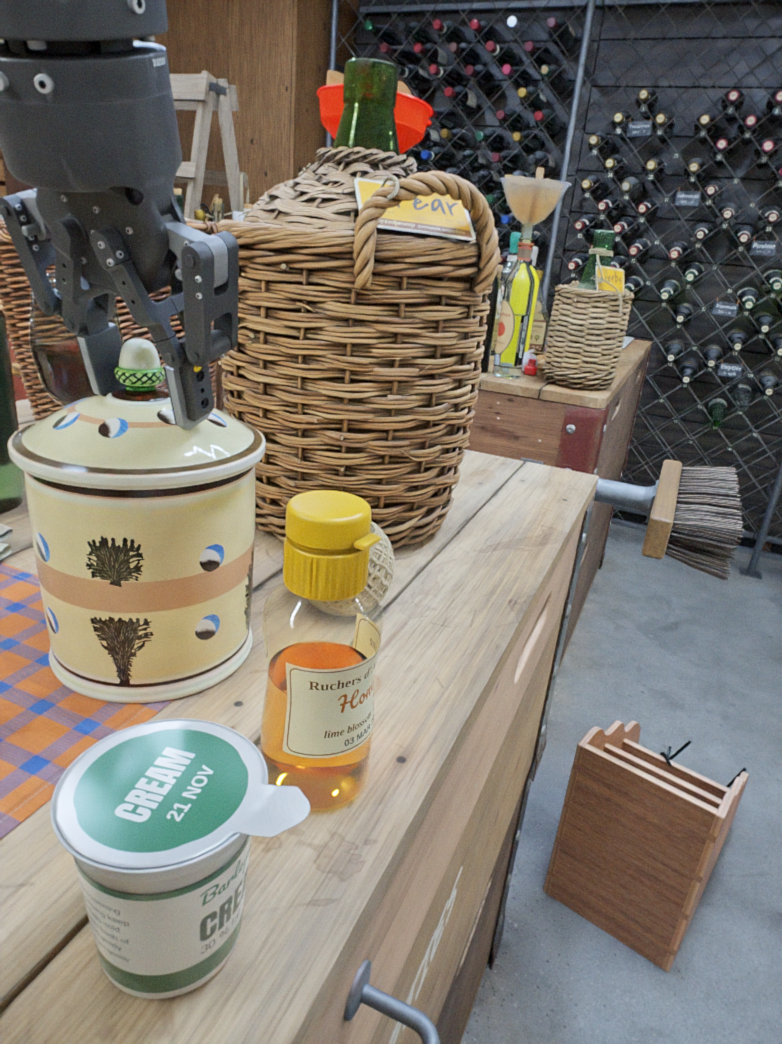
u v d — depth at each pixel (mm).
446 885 517
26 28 248
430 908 474
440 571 603
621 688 1955
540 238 2808
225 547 398
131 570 370
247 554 424
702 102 2534
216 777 254
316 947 278
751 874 1394
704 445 2908
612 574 2649
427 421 578
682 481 957
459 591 572
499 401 1474
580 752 1180
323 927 286
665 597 2506
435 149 2758
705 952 1227
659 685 1985
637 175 2691
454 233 519
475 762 504
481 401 1491
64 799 238
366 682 328
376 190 482
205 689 425
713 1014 1127
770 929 1281
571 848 1246
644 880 1167
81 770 251
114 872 215
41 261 360
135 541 364
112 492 353
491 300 1476
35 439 369
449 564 618
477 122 2861
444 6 2735
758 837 1486
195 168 2248
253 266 531
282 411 557
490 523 716
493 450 1515
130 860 218
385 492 581
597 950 1214
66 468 346
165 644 395
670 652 2157
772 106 2290
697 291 2736
